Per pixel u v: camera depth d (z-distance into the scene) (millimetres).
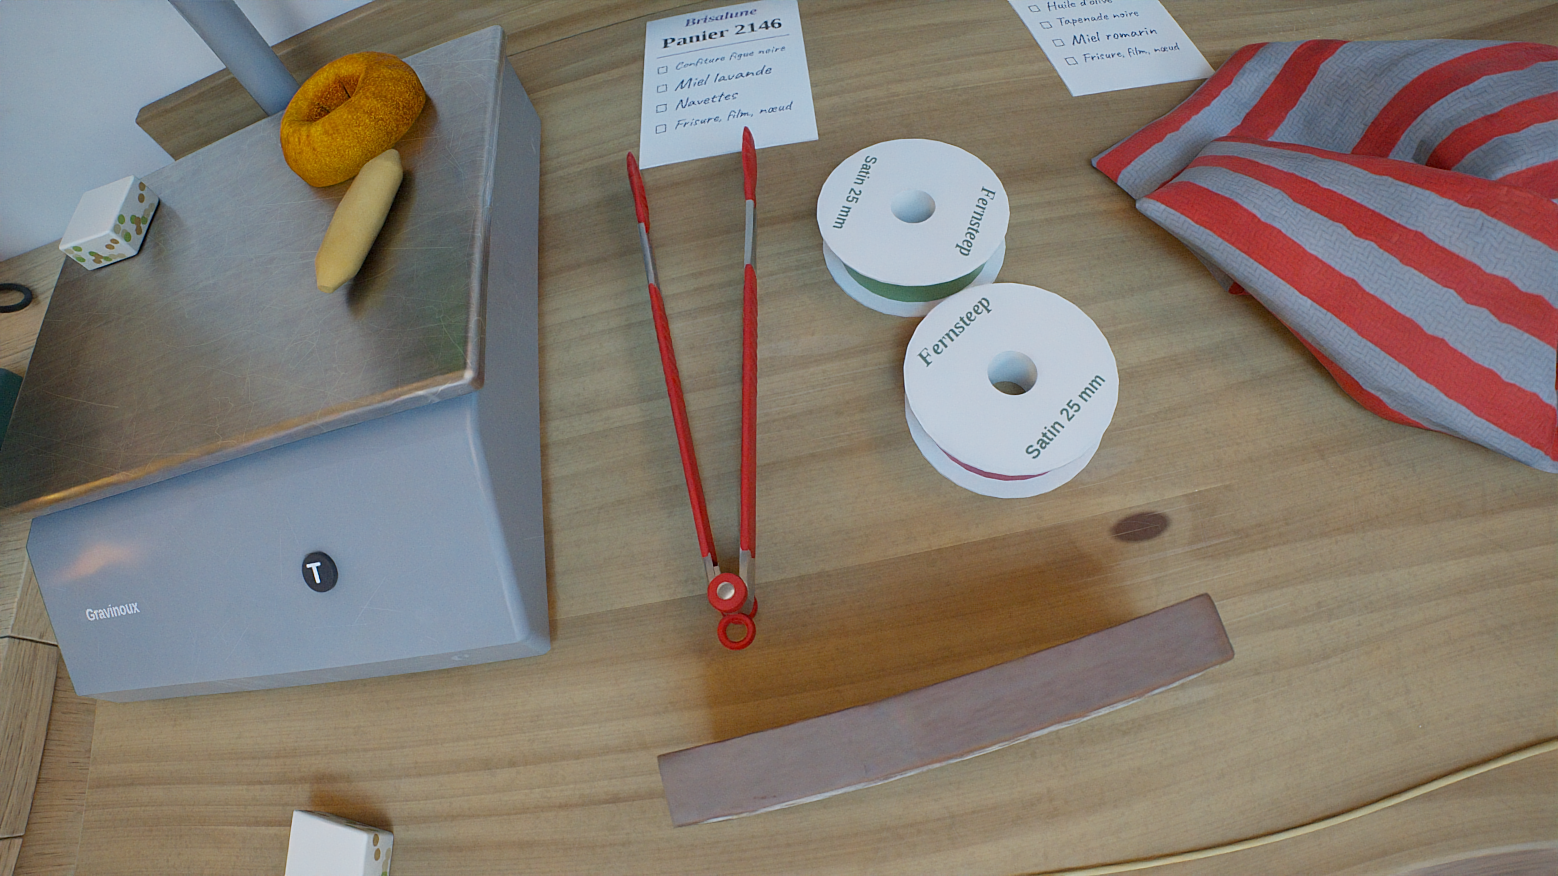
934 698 242
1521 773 259
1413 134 313
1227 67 391
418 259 323
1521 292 263
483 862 325
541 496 368
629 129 476
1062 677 237
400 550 318
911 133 438
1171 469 341
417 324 309
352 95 360
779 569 355
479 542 315
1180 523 331
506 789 337
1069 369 336
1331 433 331
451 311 308
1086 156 413
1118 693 231
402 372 301
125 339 351
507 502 328
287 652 331
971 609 334
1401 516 309
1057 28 455
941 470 358
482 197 333
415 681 363
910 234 376
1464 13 414
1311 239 303
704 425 388
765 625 347
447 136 352
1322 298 301
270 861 338
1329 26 428
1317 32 428
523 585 326
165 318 349
